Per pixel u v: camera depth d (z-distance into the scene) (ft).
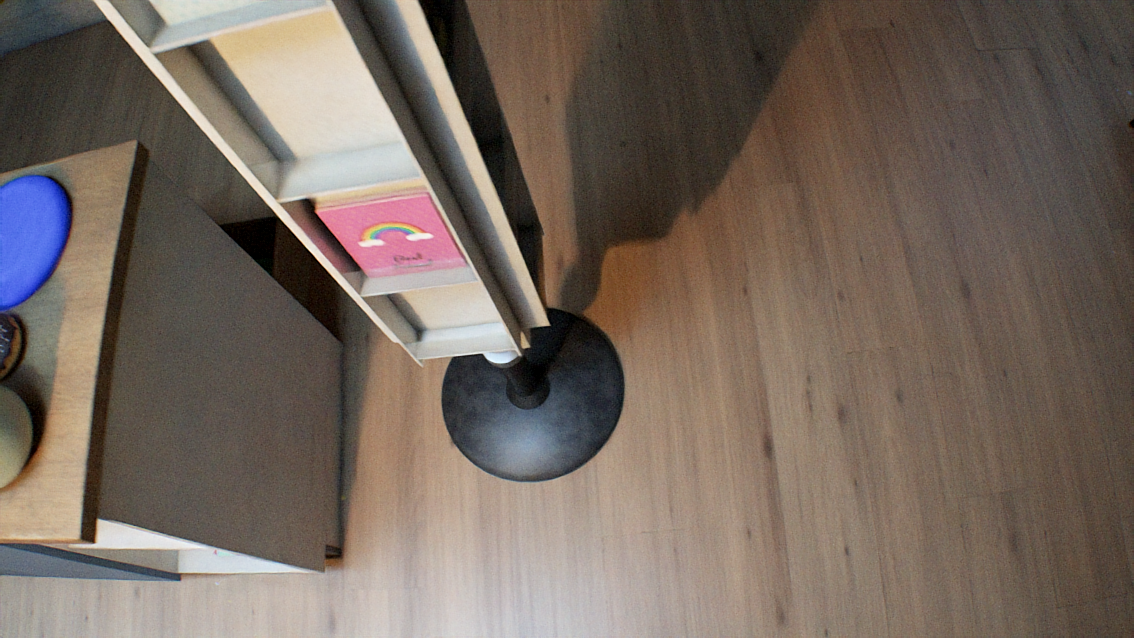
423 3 2.370
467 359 6.067
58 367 3.261
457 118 2.480
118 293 3.443
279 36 2.068
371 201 2.785
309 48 2.126
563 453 5.687
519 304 3.832
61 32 8.605
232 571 5.457
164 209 3.953
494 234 3.188
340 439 6.071
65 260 3.481
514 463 5.715
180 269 4.068
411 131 2.397
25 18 8.280
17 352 3.267
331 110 2.393
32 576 5.705
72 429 3.130
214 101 2.194
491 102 3.218
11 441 2.918
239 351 4.638
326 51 2.145
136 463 3.475
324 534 5.511
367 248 3.070
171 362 3.891
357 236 2.978
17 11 8.280
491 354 4.984
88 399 3.172
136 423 3.521
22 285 3.374
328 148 2.576
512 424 5.796
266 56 2.137
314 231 2.880
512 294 3.723
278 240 6.105
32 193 3.552
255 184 2.735
